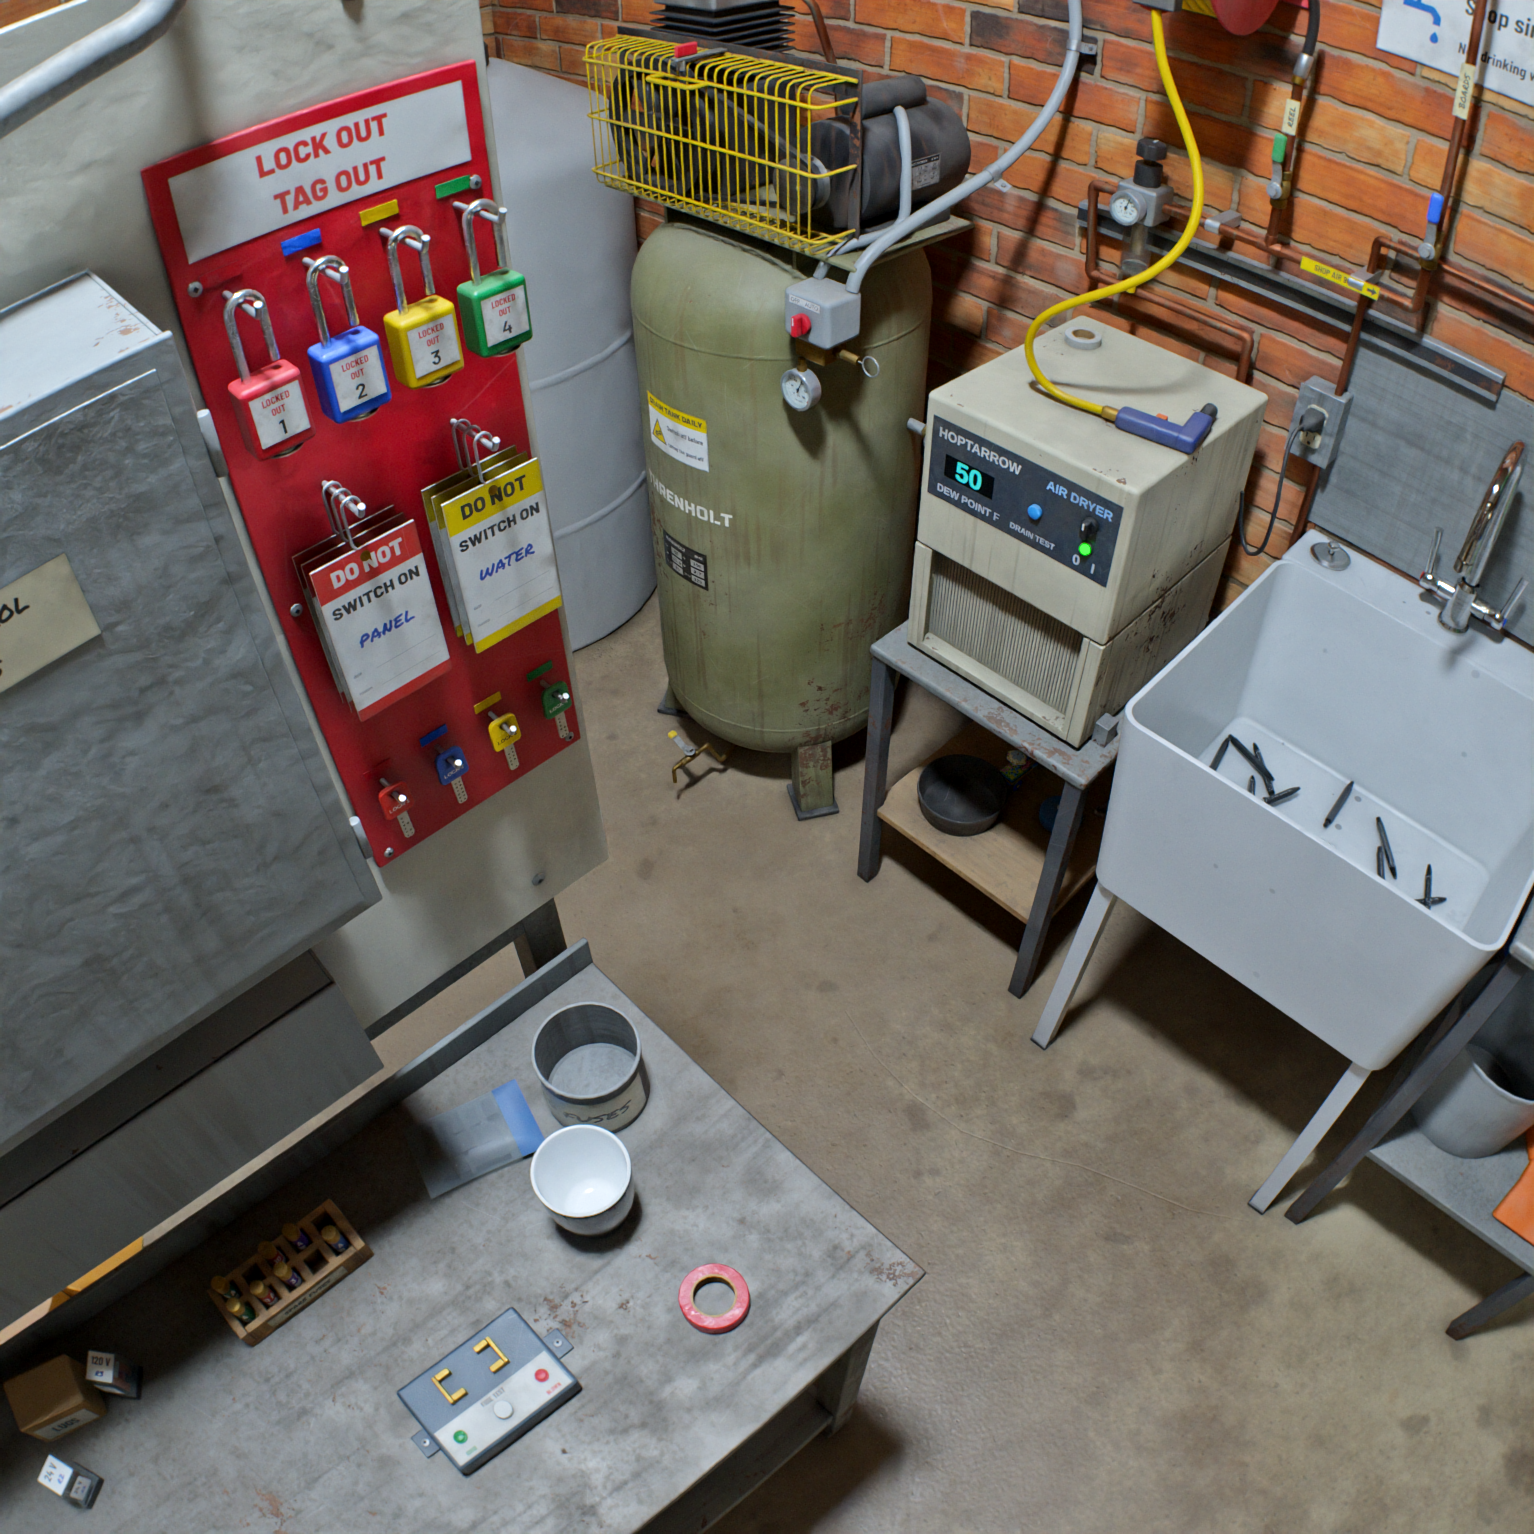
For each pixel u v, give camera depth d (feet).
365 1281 2.980
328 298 1.970
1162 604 5.323
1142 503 4.504
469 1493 2.534
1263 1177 5.837
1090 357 5.254
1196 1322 5.262
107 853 1.685
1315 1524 4.322
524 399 2.458
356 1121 3.296
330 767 2.595
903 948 7.100
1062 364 5.197
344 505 2.241
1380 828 5.327
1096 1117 6.201
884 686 6.220
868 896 7.397
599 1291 2.984
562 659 2.961
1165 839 4.769
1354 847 5.293
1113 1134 6.116
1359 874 3.980
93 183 1.541
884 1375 5.193
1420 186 4.142
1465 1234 5.389
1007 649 5.639
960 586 5.664
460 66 1.885
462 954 3.327
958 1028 6.673
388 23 1.752
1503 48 3.460
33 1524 2.271
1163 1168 5.939
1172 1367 5.094
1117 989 6.815
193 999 1.977
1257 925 4.591
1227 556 6.062
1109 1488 4.650
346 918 2.187
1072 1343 5.250
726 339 5.533
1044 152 5.551
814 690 7.184
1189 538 5.144
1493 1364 4.772
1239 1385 4.970
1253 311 5.160
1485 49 3.526
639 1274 3.023
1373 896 3.976
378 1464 2.576
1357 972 4.247
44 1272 2.163
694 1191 3.210
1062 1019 6.394
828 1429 4.786
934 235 5.343
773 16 5.330
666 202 5.656
